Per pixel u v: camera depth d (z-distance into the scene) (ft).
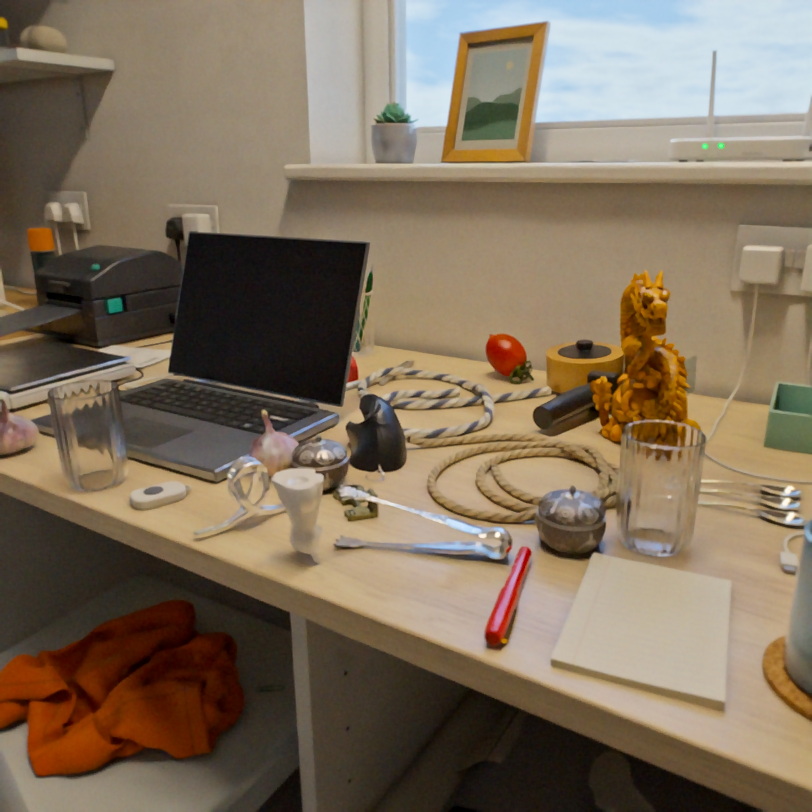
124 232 5.433
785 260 3.075
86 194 5.560
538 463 2.628
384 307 4.315
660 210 3.328
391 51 4.478
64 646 3.144
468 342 4.064
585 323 3.664
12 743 2.618
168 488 2.362
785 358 3.206
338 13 4.316
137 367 3.903
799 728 1.395
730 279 3.244
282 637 3.195
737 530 2.143
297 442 2.812
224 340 3.367
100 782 2.451
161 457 2.584
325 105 4.354
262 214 4.645
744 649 1.621
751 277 3.077
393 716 2.574
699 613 1.720
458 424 3.025
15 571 3.401
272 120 4.405
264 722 2.709
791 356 3.191
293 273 3.190
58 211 5.693
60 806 2.360
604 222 3.481
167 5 4.620
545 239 3.663
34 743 2.551
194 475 2.515
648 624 1.683
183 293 3.513
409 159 4.228
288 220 4.541
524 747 2.620
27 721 2.721
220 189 4.787
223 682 2.658
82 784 2.443
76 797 2.393
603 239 3.505
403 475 2.534
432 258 4.049
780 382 3.058
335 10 4.290
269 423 2.512
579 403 2.959
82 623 3.301
